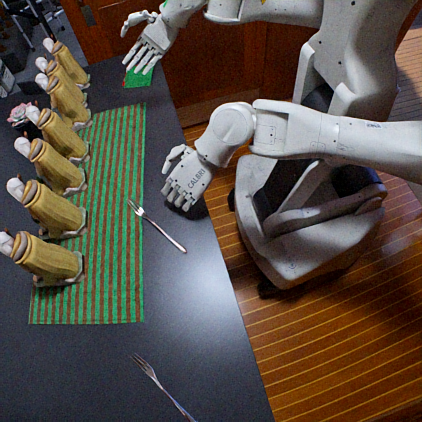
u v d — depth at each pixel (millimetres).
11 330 564
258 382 484
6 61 2229
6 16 2604
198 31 1159
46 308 580
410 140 368
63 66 830
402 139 373
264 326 1171
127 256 622
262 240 1038
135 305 571
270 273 987
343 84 458
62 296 591
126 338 544
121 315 563
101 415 474
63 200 601
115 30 1040
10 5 2586
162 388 482
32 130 795
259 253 983
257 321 1184
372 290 1182
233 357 511
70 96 736
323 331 1131
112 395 492
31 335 557
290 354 1104
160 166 732
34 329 563
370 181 920
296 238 947
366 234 939
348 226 946
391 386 988
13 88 2232
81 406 484
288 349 1115
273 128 444
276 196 878
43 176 629
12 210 720
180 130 784
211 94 1529
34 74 2290
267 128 448
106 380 506
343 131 406
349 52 407
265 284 1099
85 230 658
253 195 1005
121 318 560
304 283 1130
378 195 918
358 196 923
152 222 642
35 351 540
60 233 634
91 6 926
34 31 2757
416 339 1057
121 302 576
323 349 1096
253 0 482
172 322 553
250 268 1296
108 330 554
